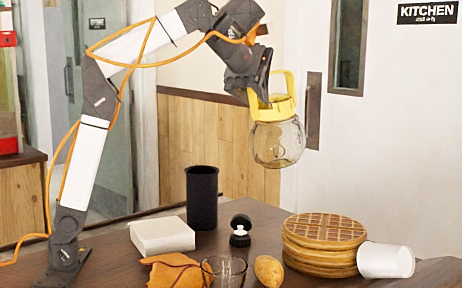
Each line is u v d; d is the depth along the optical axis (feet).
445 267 3.413
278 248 4.007
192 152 12.048
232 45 3.400
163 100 12.730
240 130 10.590
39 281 3.503
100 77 3.329
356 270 3.550
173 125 12.528
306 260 3.588
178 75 12.076
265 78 3.689
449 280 3.236
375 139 8.078
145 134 13.004
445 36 6.988
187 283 3.390
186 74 11.819
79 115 15.124
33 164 9.367
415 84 7.425
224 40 3.350
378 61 7.850
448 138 7.147
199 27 3.312
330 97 8.663
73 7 14.507
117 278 3.592
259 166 10.281
